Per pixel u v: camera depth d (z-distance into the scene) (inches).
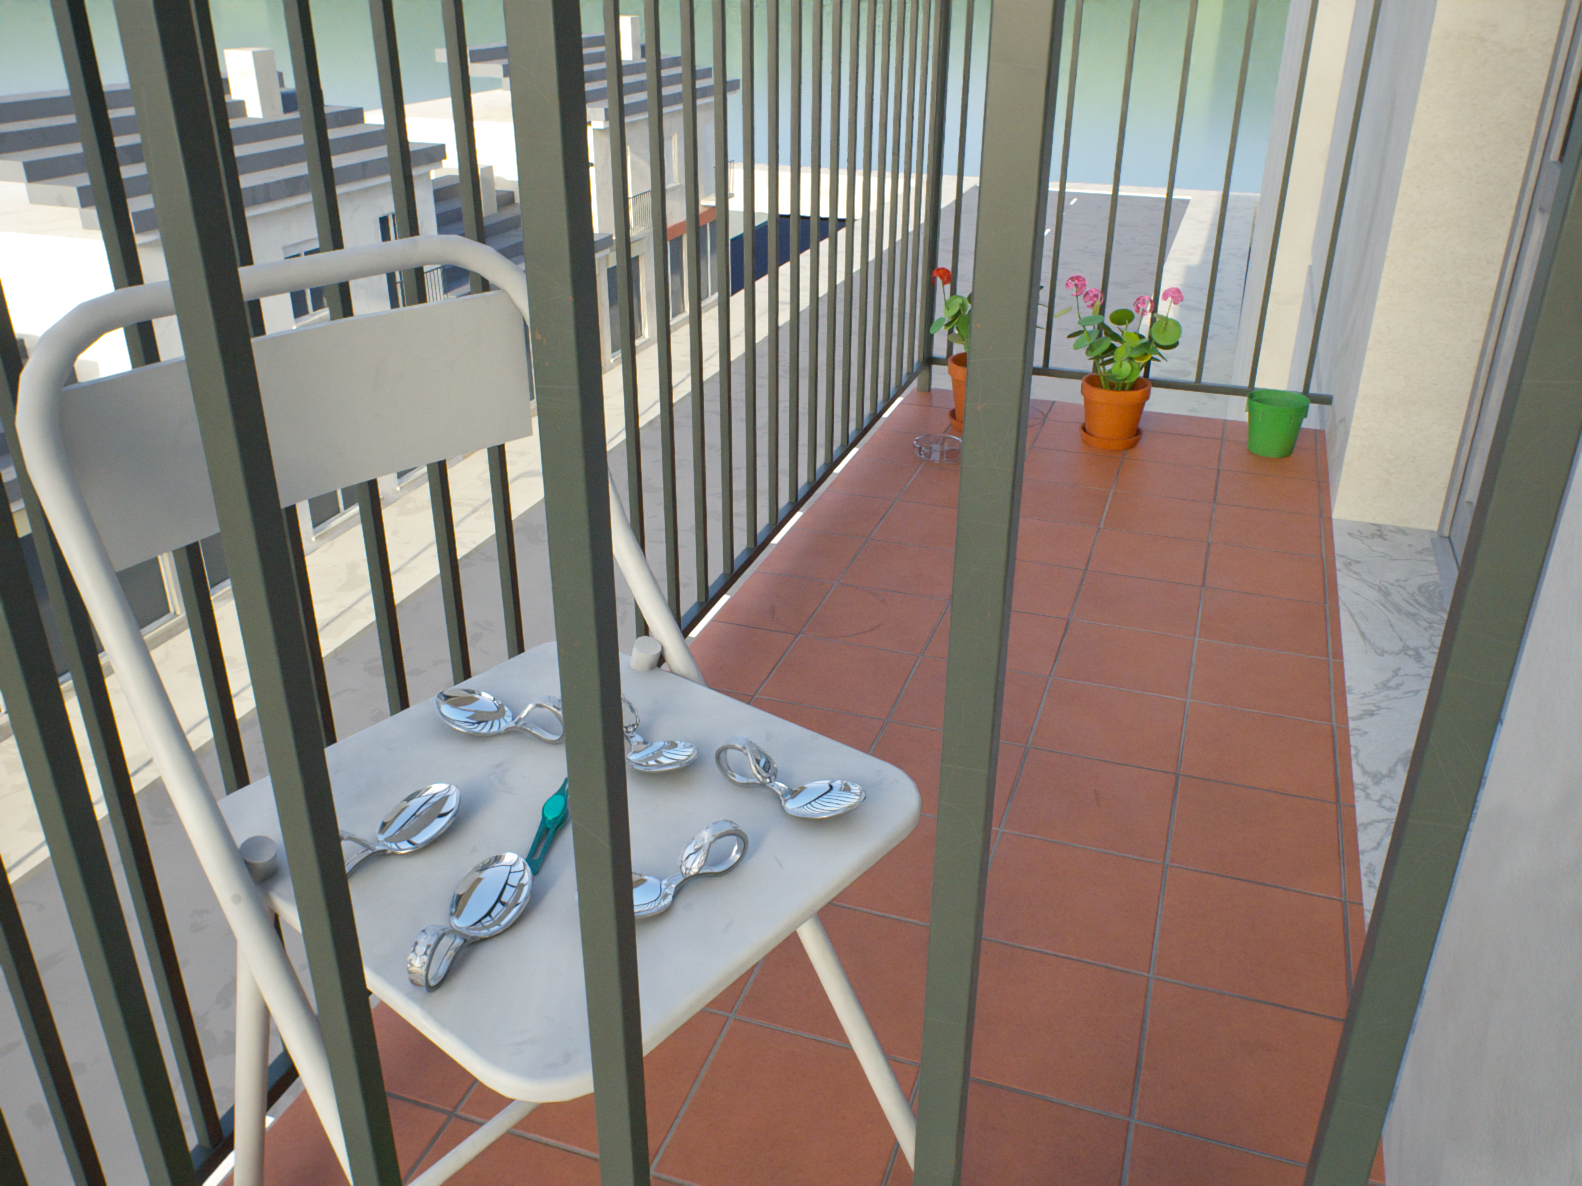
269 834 33.32
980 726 13.72
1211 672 77.37
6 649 18.40
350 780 35.52
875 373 107.59
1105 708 73.56
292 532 41.06
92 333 30.29
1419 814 12.54
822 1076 49.27
